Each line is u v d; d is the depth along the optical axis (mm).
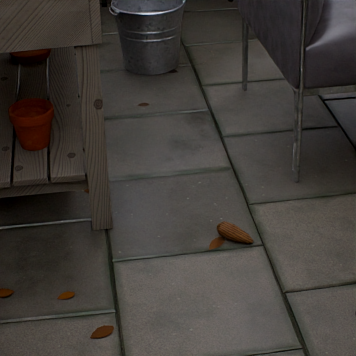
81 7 1889
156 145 2620
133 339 1845
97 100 2027
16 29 1894
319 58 2206
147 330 1870
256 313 1909
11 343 1840
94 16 1905
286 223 2223
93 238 2191
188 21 3577
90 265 2088
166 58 3069
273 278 2020
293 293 1966
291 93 2920
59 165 2171
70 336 1858
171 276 2041
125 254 2125
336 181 2399
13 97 2544
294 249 2120
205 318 1900
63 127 2357
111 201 2345
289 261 2077
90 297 1978
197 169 2484
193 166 2500
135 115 2806
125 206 2321
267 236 2174
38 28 1900
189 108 2839
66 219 2272
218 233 2194
